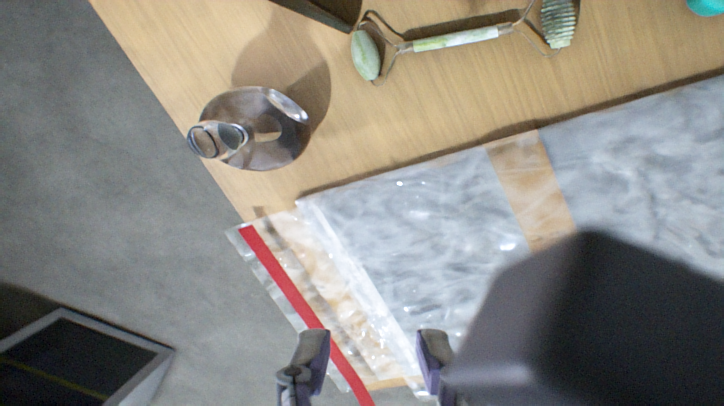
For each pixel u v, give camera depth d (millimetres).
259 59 341
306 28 326
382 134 353
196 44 343
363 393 454
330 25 269
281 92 350
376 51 314
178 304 1606
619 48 302
